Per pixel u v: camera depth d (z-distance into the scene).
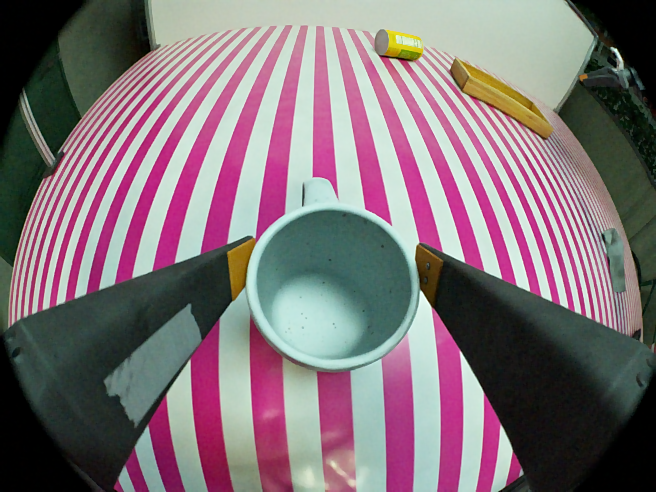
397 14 0.526
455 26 0.527
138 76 0.371
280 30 0.523
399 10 0.510
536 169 0.352
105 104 0.311
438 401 0.163
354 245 0.147
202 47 0.444
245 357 0.165
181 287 0.056
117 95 0.327
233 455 0.123
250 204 0.227
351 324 0.181
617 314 0.228
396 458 0.137
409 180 0.268
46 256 0.149
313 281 0.193
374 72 0.404
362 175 0.261
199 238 0.204
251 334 0.174
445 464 0.132
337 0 0.486
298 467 0.127
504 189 0.295
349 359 0.087
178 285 0.055
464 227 0.249
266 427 0.141
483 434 0.145
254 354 0.168
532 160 0.365
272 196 0.234
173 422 0.125
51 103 0.312
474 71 0.473
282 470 0.124
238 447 0.128
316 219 0.123
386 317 0.136
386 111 0.332
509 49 0.543
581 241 0.290
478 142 0.340
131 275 0.176
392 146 0.292
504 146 0.358
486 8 0.408
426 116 0.345
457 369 0.178
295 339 0.170
